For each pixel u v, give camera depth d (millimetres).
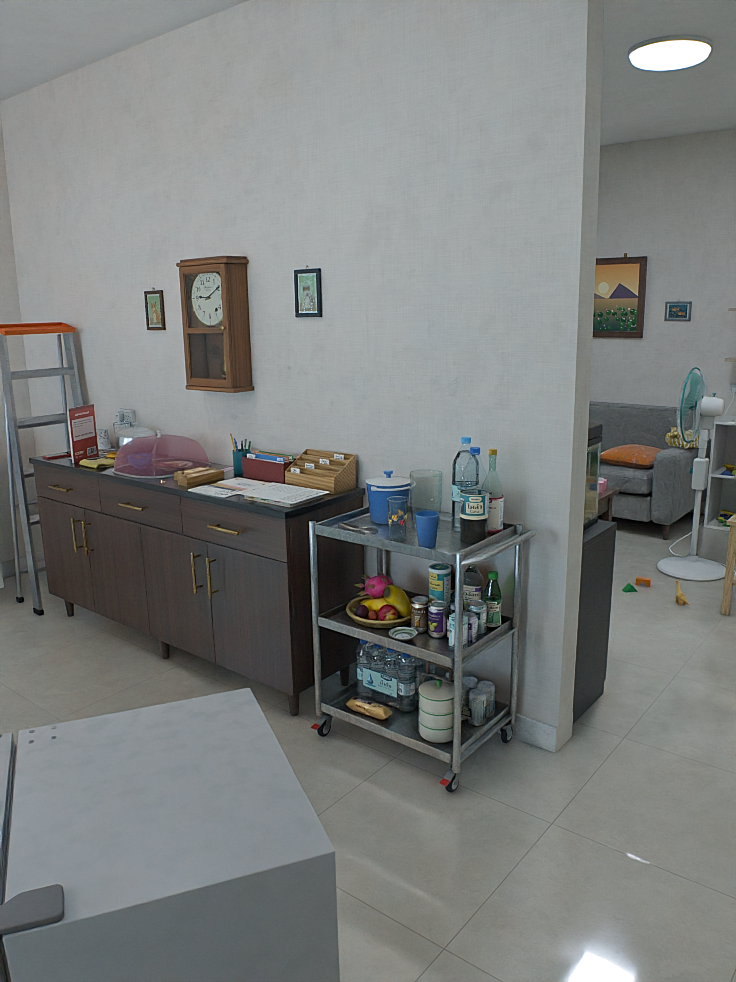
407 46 2490
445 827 2286
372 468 2945
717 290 5318
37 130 3942
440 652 2447
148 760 1172
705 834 2216
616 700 3010
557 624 2568
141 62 3328
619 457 5324
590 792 2435
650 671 3243
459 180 2472
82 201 3804
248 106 2981
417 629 2587
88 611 4009
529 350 2437
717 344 5391
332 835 2259
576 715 2857
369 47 2582
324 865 967
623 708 2948
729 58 3586
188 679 3249
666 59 3408
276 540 2719
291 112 2852
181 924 908
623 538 5118
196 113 3172
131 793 1090
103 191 3678
